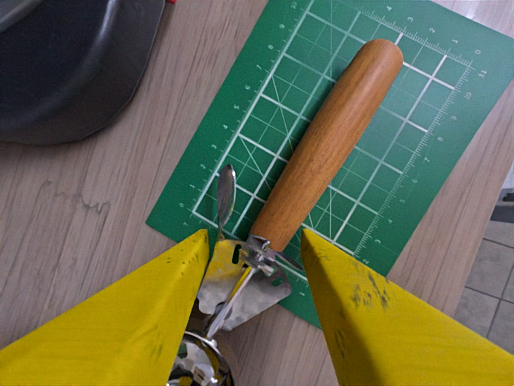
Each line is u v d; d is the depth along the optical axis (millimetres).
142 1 117
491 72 129
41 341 56
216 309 116
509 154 131
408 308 65
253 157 138
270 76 136
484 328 996
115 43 110
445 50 130
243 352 142
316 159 112
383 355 51
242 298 116
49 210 149
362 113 111
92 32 104
